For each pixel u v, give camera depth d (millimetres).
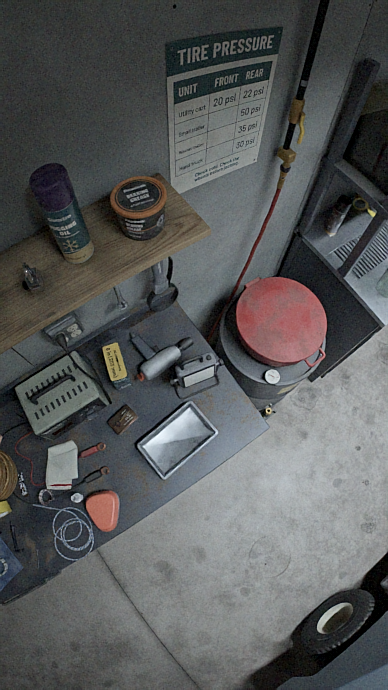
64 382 1011
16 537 947
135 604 1588
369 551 1748
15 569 900
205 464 1089
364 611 1294
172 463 1082
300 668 1454
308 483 1909
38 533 961
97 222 687
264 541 1768
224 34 528
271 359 1267
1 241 633
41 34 363
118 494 1034
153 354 1188
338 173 1102
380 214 1047
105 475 1055
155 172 753
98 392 1009
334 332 1675
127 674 1406
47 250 653
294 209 1344
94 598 1583
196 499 1848
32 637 1442
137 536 1746
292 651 1501
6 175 526
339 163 1100
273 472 1929
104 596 1593
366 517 1832
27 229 655
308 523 1815
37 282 578
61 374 1020
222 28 516
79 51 422
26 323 587
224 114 715
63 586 1594
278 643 1523
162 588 1636
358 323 1475
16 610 1500
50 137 523
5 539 940
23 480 1018
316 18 553
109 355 1107
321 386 2156
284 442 2003
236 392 1193
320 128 971
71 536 968
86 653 1440
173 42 494
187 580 1662
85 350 1188
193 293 1416
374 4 600
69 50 411
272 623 1573
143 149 676
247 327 1307
